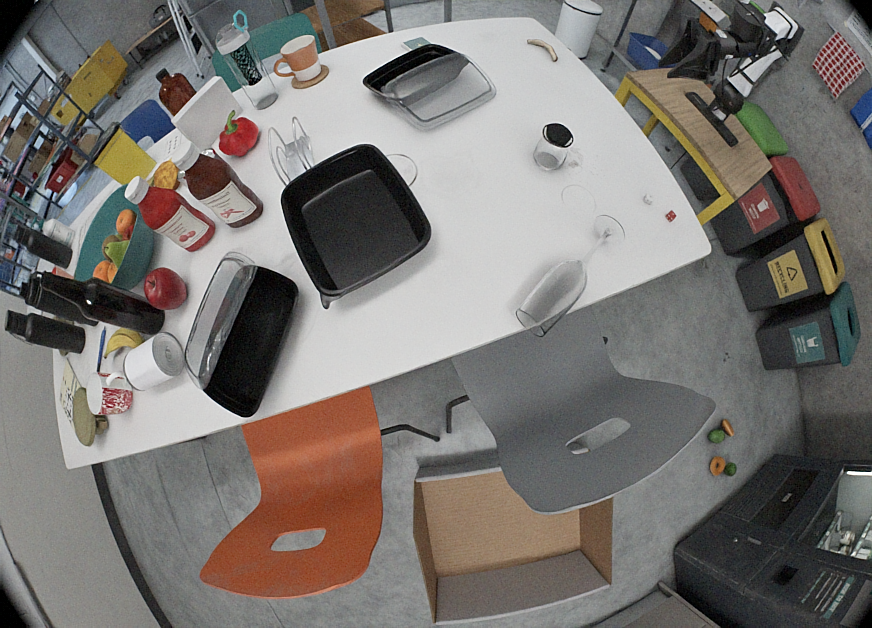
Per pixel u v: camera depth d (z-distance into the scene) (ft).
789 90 1.891
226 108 1.700
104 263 1.369
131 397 1.386
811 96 1.494
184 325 1.503
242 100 1.897
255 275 1.462
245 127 1.596
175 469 3.501
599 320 3.934
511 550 3.319
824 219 2.179
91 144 4.629
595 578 2.534
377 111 1.784
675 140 4.249
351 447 2.286
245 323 1.495
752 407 3.585
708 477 3.399
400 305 1.510
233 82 2.352
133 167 1.590
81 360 1.453
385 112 1.780
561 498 1.227
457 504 3.471
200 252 1.598
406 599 3.179
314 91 1.861
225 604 2.989
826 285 2.049
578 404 2.150
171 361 1.346
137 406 1.394
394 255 1.557
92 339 1.490
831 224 2.199
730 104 1.444
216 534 3.304
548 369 2.410
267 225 1.618
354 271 1.543
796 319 2.827
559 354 2.436
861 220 1.471
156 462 3.505
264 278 1.461
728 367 3.748
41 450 1.876
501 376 2.403
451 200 1.625
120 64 5.133
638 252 1.562
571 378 2.351
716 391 3.679
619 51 4.266
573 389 2.292
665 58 1.077
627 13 3.386
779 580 1.180
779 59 1.677
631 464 1.272
